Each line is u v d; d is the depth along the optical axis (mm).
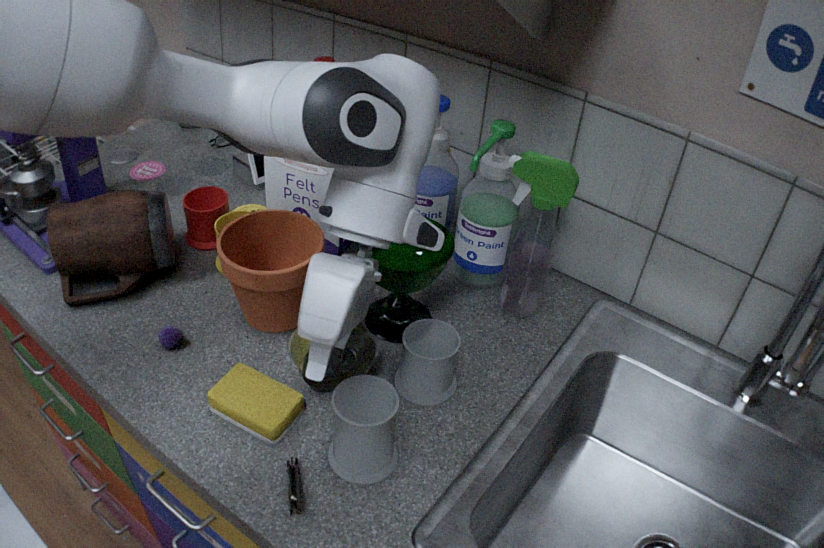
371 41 1025
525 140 946
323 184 939
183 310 892
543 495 888
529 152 844
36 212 958
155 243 875
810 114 682
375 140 567
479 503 689
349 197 616
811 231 741
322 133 539
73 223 846
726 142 771
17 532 700
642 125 823
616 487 902
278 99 556
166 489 929
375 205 614
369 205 613
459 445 750
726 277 848
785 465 787
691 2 712
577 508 872
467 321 921
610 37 799
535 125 923
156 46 431
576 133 890
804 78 667
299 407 753
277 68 583
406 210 635
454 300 954
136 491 1092
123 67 392
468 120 990
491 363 859
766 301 825
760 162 745
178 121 565
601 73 832
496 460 733
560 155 923
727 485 859
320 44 1092
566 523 852
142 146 1251
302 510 665
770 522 836
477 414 789
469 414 788
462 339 891
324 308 563
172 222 1054
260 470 700
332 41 1073
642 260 921
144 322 866
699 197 821
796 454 771
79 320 856
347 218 616
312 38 1096
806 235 748
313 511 665
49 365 1002
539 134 927
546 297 974
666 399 867
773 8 651
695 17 718
